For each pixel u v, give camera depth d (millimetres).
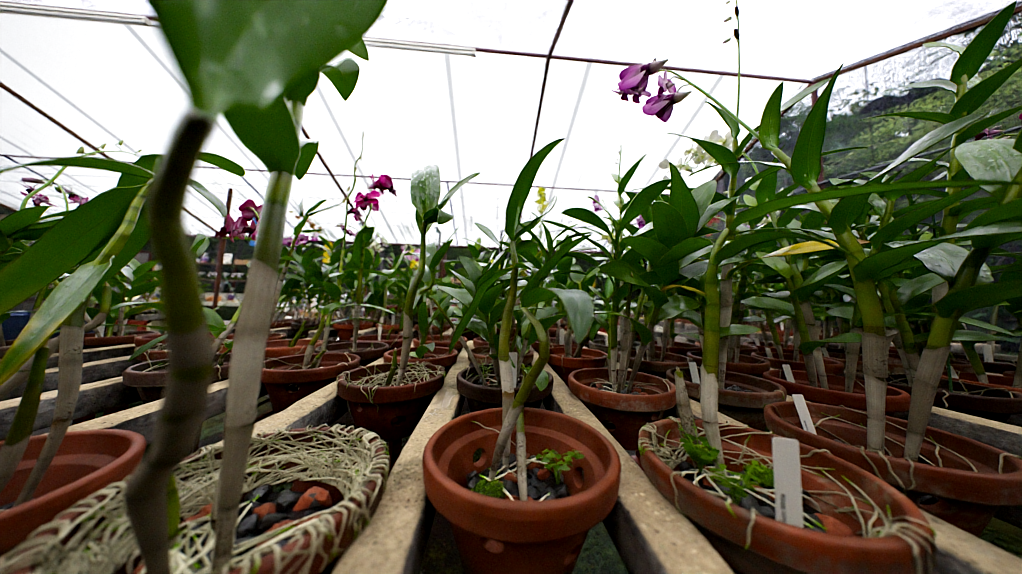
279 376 491
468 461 294
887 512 200
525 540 179
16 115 2726
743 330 487
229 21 80
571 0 1607
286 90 111
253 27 87
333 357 655
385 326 1365
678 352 881
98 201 294
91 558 159
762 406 430
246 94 90
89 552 161
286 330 1335
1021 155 263
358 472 242
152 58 2301
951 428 425
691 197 366
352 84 372
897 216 747
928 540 165
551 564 202
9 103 2624
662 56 2235
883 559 156
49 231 278
